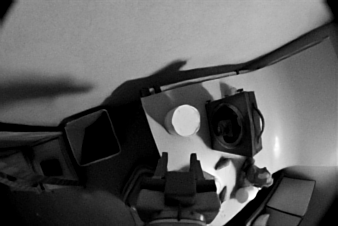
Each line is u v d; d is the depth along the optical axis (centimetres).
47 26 7.8
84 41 16.7
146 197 9.9
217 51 45.5
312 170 35.1
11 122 17.2
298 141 50.2
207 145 47.6
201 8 18.4
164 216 7.5
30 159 54.2
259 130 30.5
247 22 24.7
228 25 26.3
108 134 94.7
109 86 45.2
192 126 36.7
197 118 37.8
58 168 57.8
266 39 38.4
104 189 83.1
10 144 20.3
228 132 35.9
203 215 8.2
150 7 15.6
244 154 30.9
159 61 40.5
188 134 35.8
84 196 73.3
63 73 21.6
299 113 48.7
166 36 26.8
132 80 49.3
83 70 25.9
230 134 35.1
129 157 97.9
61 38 12.2
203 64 59.0
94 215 70.5
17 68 8.0
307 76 36.7
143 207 8.7
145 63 38.3
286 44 47.0
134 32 21.3
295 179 49.4
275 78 61.1
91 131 89.6
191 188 9.3
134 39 23.7
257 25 26.2
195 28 26.0
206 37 31.9
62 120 58.5
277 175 71.2
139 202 9.2
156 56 36.1
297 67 42.6
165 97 44.8
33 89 17.3
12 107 13.4
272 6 14.8
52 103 31.6
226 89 56.6
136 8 14.8
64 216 53.5
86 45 18.1
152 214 8.3
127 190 76.6
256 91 67.1
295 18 16.5
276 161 63.6
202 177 14.0
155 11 17.0
